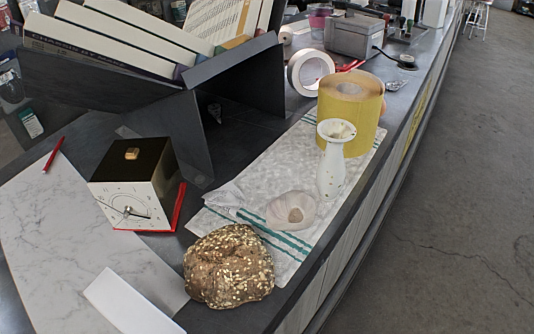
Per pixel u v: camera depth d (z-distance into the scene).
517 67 3.215
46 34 0.253
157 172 0.355
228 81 0.634
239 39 0.461
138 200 0.350
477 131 2.107
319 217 0.397
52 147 0.592
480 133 2.084
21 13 1.364
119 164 0.360
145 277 0.339
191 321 0.297
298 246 0.364
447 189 1.664
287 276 0.333
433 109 2.390
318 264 0.368
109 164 0.361
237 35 0.470
